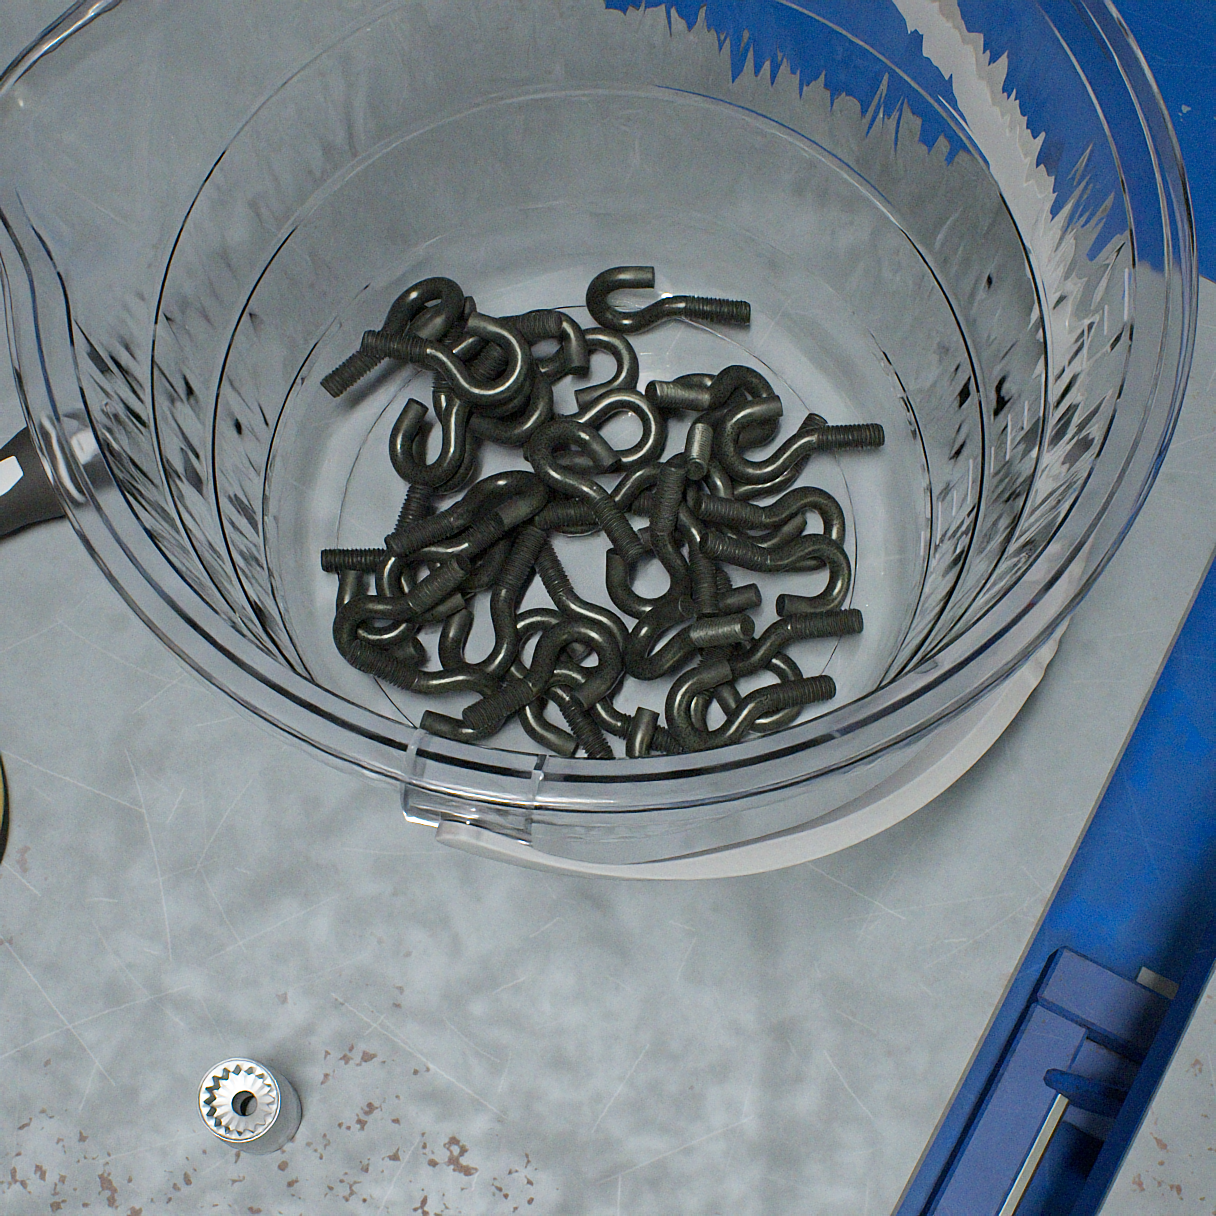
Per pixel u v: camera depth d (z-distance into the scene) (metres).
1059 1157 1.540
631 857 0.793
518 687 0.775
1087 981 1.388
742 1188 0.758
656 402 0.796
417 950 0.782
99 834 0.793
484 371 0.798
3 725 0.805
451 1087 0.768
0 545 0.826
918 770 0.643
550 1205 0.756
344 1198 0.756
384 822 0.796
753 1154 0.762
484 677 0.784
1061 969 1.390
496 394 0.790
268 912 0.786
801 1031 0.775
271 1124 0.718
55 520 0.829
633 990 0.779
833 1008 0.777
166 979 0.778
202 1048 0.771
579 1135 0.763
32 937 0.782
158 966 0.780
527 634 0.804
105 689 0.810
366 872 0.790
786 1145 0.763
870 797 0.636
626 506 0.805
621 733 0.789
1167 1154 0.762
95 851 0.792
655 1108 0.766
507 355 0.798
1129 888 1.597
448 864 0.791
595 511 0.792
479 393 0.791
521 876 0.790
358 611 0.786
